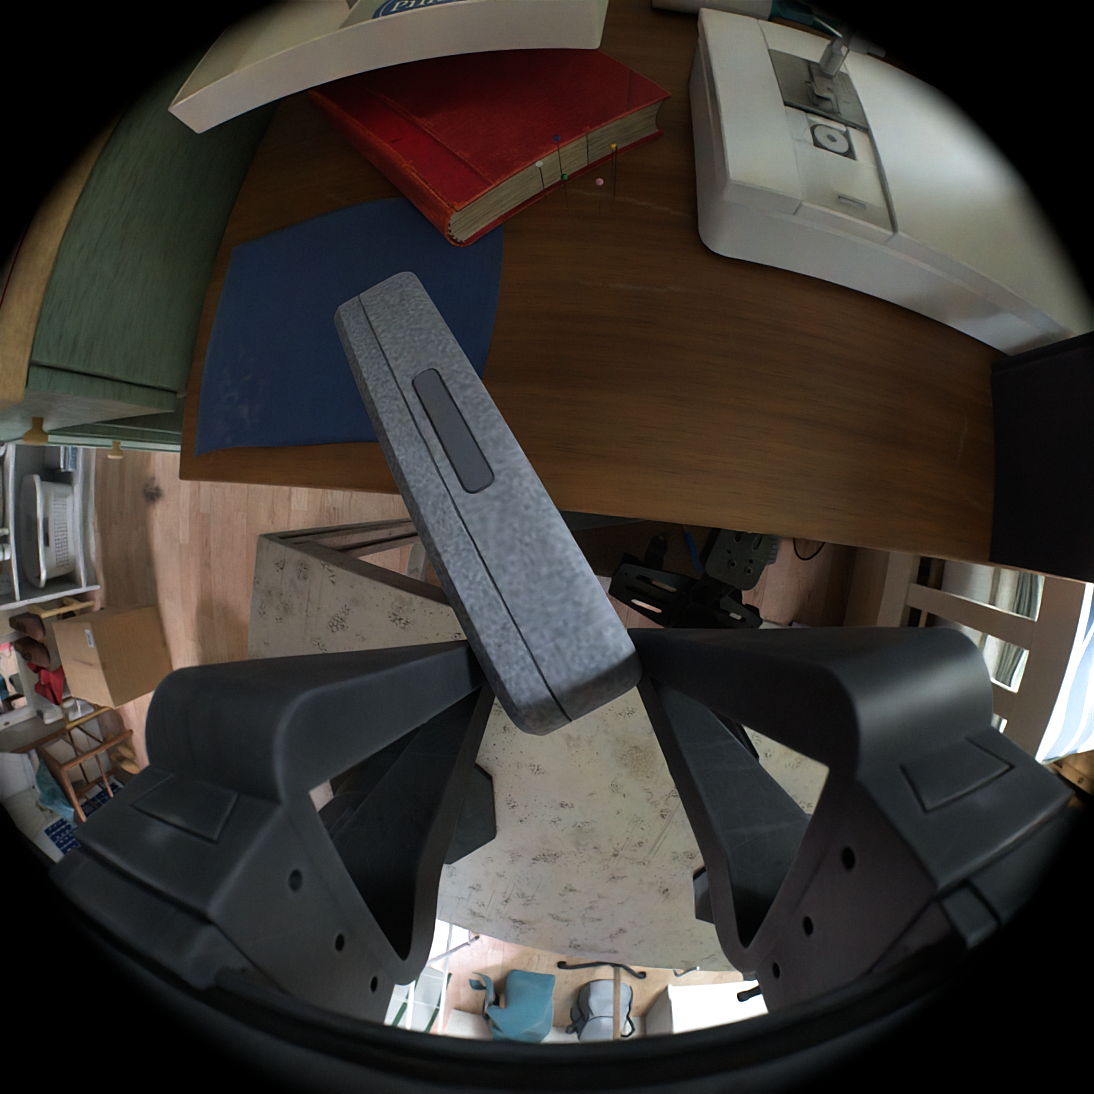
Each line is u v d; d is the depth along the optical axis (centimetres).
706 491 22.2
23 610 99.9
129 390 23.0
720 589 31.5
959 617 44.4
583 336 22.1
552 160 18.6
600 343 22.0
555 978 113.8
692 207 20.3
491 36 11.6
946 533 20.2
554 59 16.5
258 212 23.6
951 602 46.6
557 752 39.1
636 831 39.1
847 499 21.1
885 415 20.2
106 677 90.3
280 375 24.5
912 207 11.9
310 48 10.7
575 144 18.0
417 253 22.6
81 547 113.7
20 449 91.9
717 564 30.6
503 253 22.0
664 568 51.4
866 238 13.8
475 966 119.7
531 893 41.7
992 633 37.0
